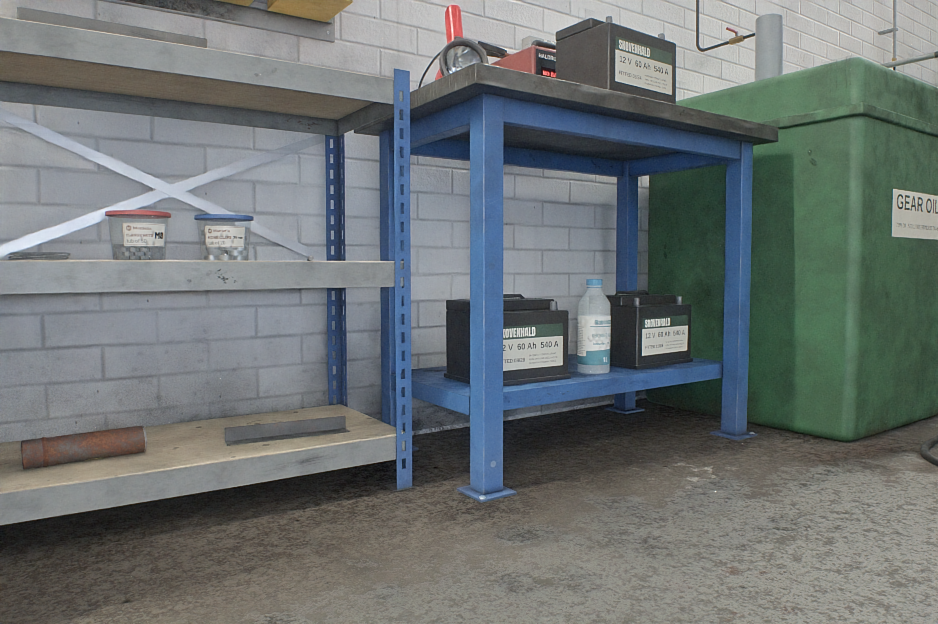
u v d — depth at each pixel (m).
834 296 1.747
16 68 1.195
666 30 2.368
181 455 1.226
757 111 1.913
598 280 1.679
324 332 1.710
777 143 1.865
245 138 1.575
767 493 1.364
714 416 2.092
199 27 1.504
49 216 1.360
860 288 1.712
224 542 1.124
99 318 1.422
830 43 2.988
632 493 1.374
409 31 1.801
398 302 1.374
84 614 0.876
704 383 2.102
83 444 1.168
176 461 1.187
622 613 0.889
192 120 1.475
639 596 0.936
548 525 1.204
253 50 1.574
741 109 1.956
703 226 2.084
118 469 1.135
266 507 1.294
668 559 1.056
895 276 1.818
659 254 2.235
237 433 1.330
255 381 1.618
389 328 1.674
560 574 1.008
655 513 1.259
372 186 1.764
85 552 1.074
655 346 1.794
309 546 1.111
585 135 1.476
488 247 1.327
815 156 1.775
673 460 1.611
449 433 1.890
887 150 1.760
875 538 1.122
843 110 1.695
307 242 1.673
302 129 1.616
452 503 1.321
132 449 1.220
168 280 1.129
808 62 2.891
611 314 1.814
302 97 1.442
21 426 1.349
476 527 1.196
